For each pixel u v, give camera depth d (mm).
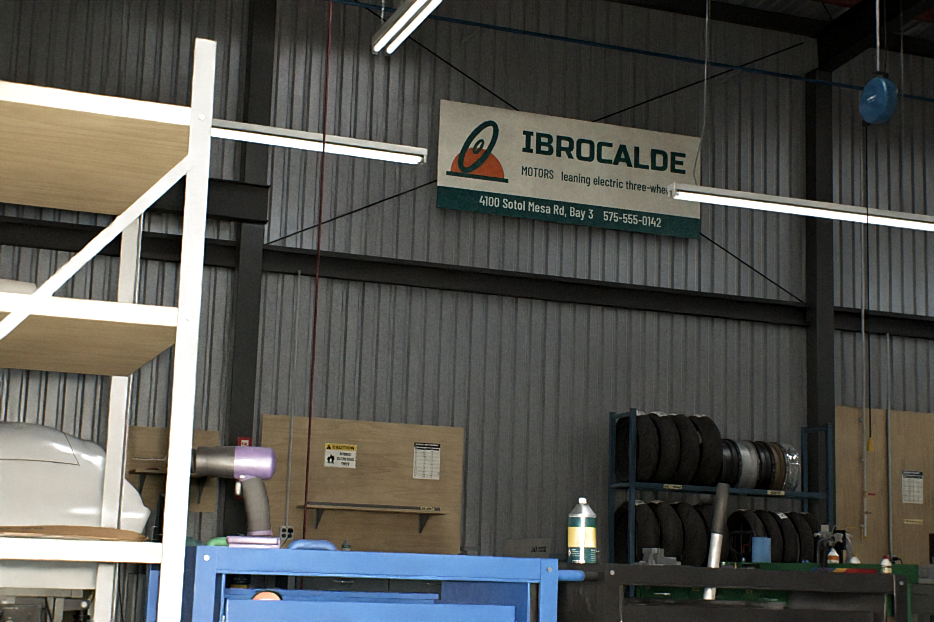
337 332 11779
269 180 11786
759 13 13555
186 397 2456
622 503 12141
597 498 12391
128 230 3205
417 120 12298
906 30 14079
